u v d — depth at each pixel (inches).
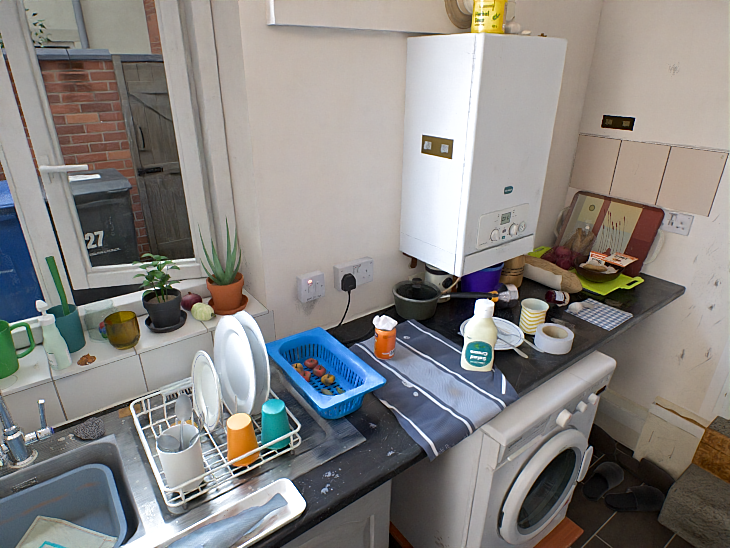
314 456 42.15
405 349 58.13
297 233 54.93
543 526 62.95
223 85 50.00
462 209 54.27
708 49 64.98
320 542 40.57
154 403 48.68
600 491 79.95
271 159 49.71
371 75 53.54
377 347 55.20
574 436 58.01
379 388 50.81
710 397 76.23
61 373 43.90
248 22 43.51
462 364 54.37
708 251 71.34
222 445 42.84
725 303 71.17
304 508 36.03
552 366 55.07
